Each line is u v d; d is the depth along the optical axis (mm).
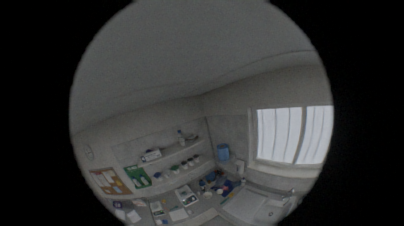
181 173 862
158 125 926
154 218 277
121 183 469
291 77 283
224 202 609
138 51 108
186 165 941
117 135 613
